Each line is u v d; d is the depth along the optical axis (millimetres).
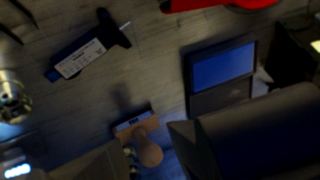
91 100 667
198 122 85
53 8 556
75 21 578
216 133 81
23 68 592
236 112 83
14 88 558
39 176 89
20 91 558
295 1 696
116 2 583
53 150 701
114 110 696
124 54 638
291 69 697
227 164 79
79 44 587
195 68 683
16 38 549
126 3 589
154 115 710
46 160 708
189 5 582
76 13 571
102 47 598
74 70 604
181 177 762
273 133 79
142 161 677
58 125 673
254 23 692
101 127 708
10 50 569
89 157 131
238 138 80
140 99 702
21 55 579
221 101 769
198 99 745
